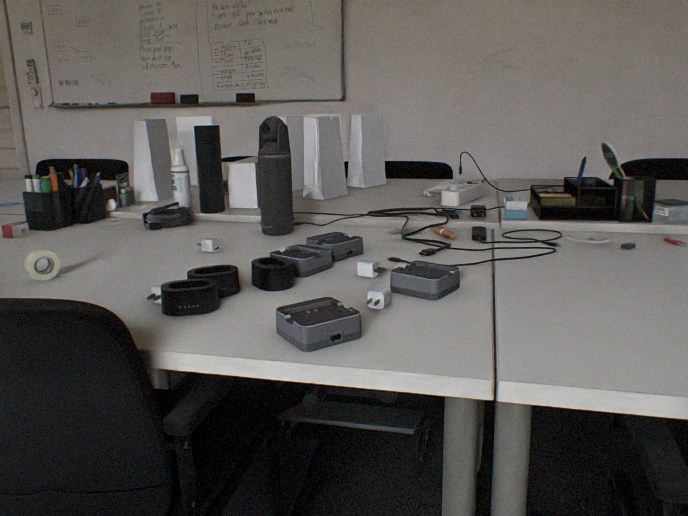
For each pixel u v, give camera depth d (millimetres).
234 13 3392
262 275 967
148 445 764
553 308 850
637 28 2897
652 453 664
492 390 651
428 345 743
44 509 783
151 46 3575
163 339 777
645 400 602
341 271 1076
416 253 1195
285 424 1805
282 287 968
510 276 1008
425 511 1511
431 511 1511
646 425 720
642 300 877
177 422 751
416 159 3330
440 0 3105
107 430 739
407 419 1746
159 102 3605
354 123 1994
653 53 2904
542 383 626
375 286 985
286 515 1382
